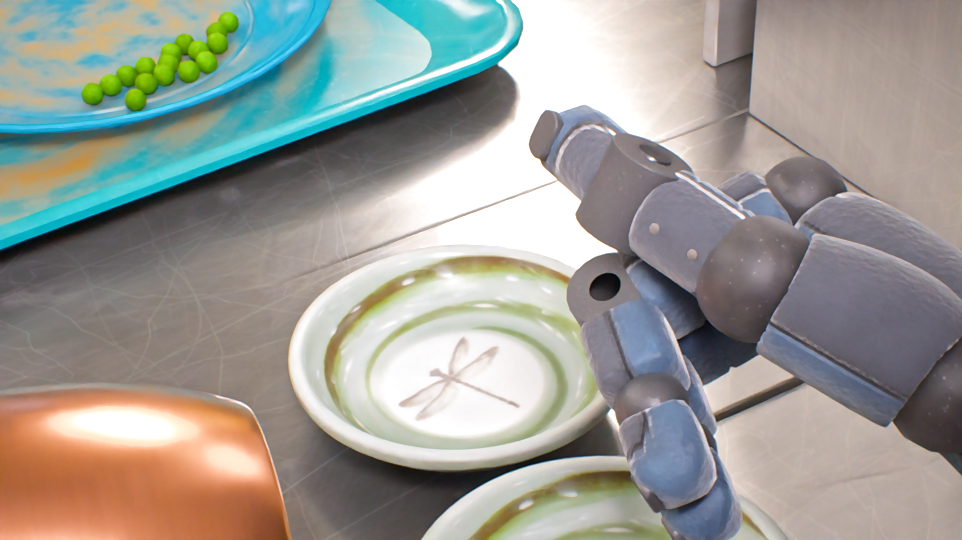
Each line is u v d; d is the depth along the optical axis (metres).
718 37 0.636
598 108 0.622
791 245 0.311
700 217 0.316
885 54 0.540
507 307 0.510
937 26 0.515
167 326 0.528
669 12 0.679
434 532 0.418
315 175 0.593
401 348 0.500
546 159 0.339
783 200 0.334
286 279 0.546
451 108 0.626
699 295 0.318
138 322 0.530
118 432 0.350
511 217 0.568
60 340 0.524
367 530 0.453
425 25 0.666
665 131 0.608
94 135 0.612
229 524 0.346
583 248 0.553
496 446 0.443
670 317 0.338
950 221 0.540
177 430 0.355
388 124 0.619
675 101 0.624
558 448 0.477
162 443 0.350
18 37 0.667
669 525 0.332
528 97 0.630
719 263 0.312
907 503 0.454
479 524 0.427
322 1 0.654
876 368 0.304
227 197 0.584
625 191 0.322
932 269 0.314
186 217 0.575
